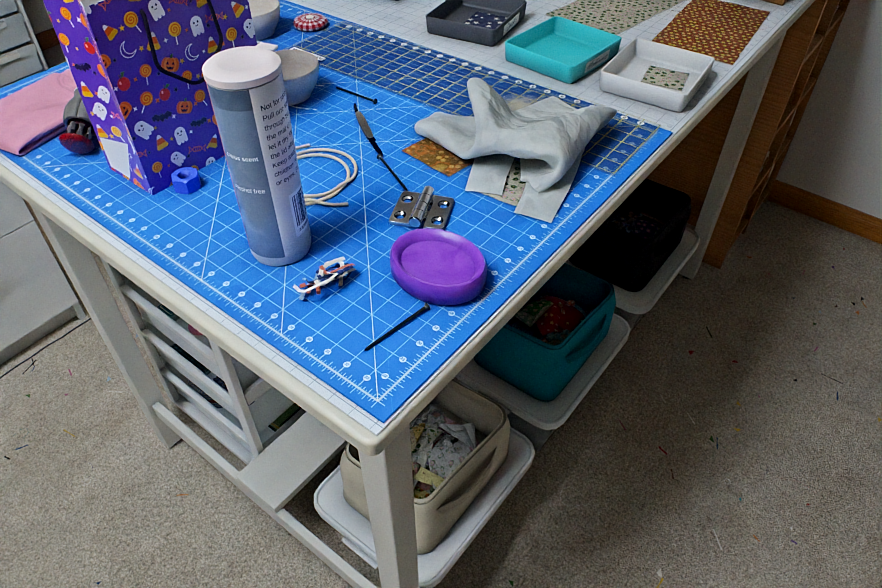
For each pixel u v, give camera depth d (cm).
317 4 123.9
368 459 74.4
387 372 60.3
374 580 137.1
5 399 170.2
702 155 187.2
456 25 110.0
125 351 134.1
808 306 193.8
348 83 100.3
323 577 137.6
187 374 145.2
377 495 79.6
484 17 118.0
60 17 69.4
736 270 205.2
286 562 139.8
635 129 90.6
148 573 137.9
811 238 216.4
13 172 84.5
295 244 69.3
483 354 149.2
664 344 183.5
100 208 78.2
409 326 64.4
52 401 169.8
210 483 153.2
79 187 81.3
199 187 80.7
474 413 135.8
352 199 79.1
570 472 155.2
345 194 79.9
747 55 108.4
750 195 188.3
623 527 145.2
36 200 80.6
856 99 195.5
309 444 137.8
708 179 190.3
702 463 156.5
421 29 115.3
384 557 93.4
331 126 91.2
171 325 124.5
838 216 218.4
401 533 86.8
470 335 63.6
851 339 184.4
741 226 211.3
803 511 147.3
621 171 83.3
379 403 57.9
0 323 168.3
